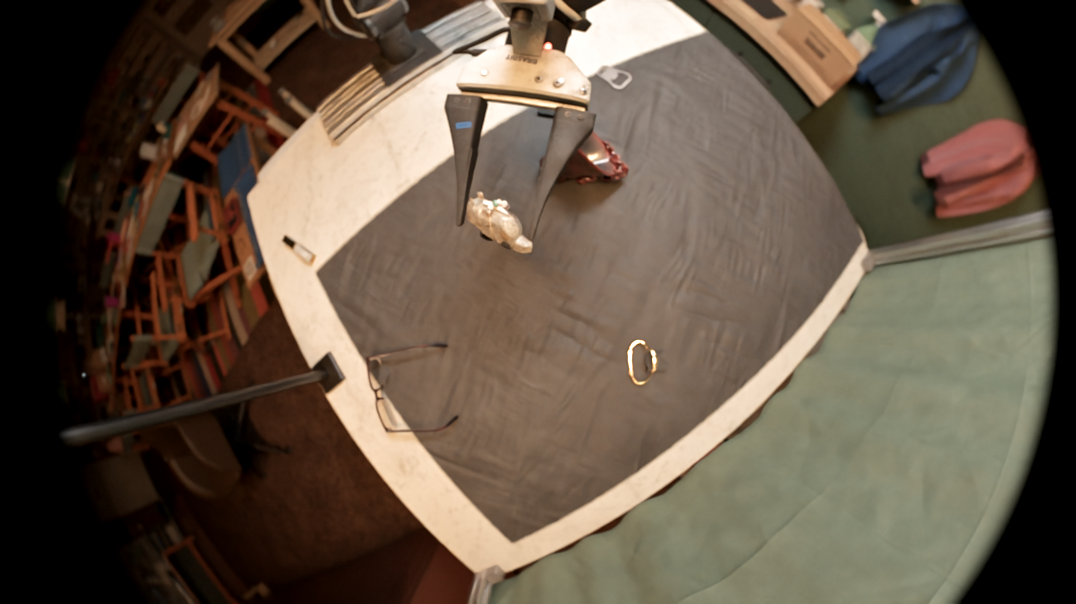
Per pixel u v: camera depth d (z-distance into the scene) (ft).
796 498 0.848
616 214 1.601
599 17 1.661
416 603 2.230
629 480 1.552
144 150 1.495
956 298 0.626
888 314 1.140
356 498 4.404
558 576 1.317
